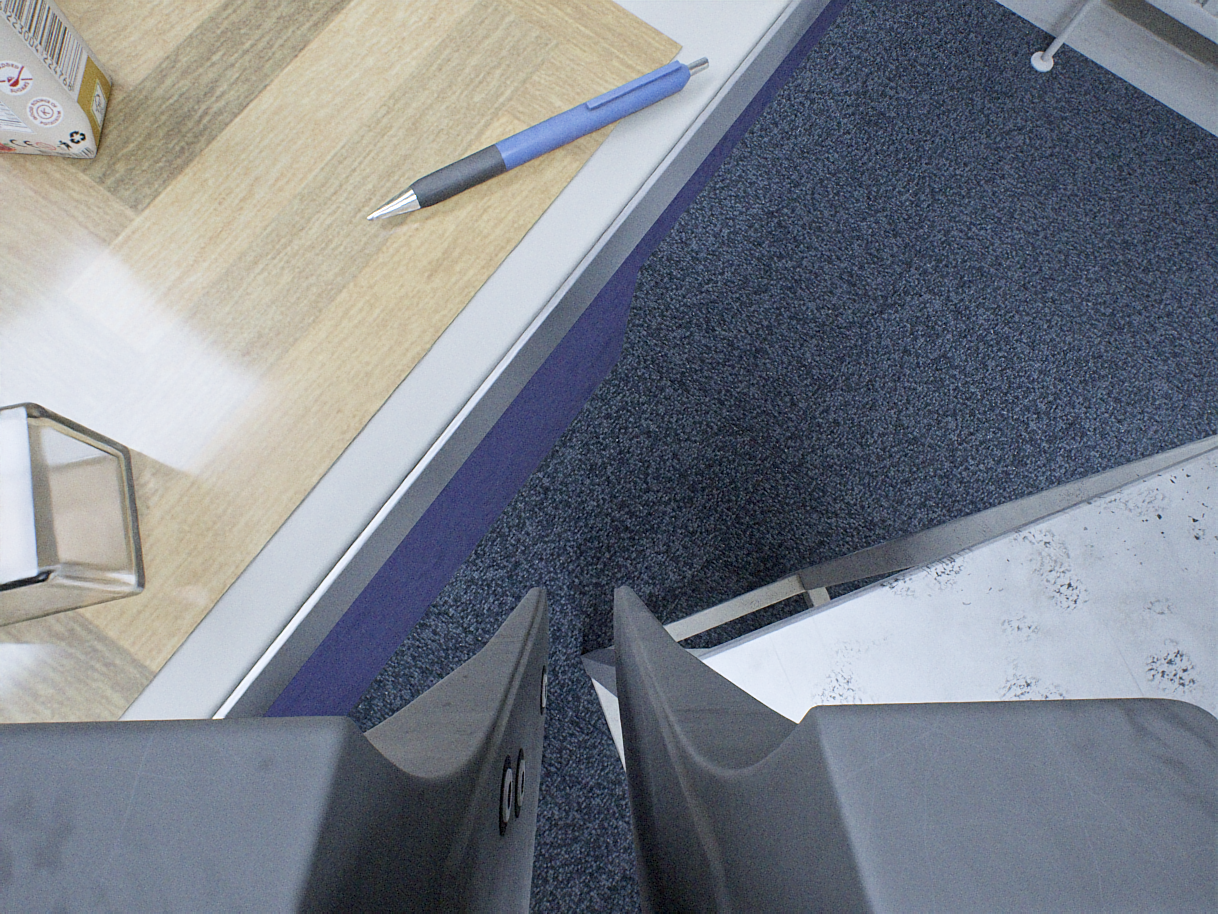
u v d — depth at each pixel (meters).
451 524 0.880
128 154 0.286
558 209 0.292
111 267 0.276
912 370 1.311
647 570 1.212
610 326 0.967
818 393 1.293
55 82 0.254
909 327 1.329
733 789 0.055
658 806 0.091
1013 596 0.298
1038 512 0.553
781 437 1.273
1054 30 1.472
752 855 0.050
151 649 0.248
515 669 0.102
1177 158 1.434
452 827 0.062
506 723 0.086
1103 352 1.337
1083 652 0.295
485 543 1.209
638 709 0.107
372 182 0.289
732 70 0.311
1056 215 1.393
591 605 1.196
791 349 1.309
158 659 0.247
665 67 0.292
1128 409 1.316
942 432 1.289
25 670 0.245
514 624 0.121
